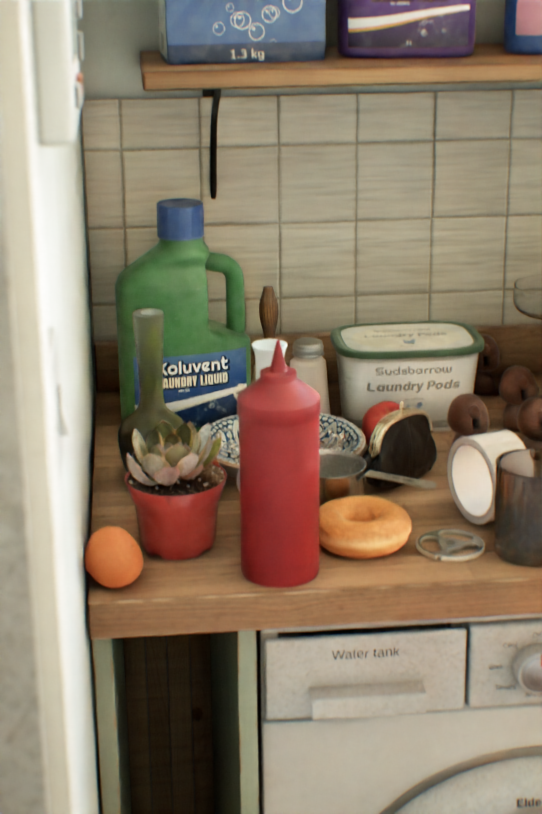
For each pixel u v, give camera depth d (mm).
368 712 1484
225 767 1809
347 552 1445
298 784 1542
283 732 1519
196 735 2145
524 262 1956
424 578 1414
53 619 776
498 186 1918
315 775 1540
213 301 1932
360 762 1540
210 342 1749
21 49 678
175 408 1764
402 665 1500
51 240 1074
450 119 1882
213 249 1909
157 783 2166
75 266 1502
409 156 1893
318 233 1915
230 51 1665
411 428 1626
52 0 869
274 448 1349
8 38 674
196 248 1727
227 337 1762
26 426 736
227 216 1896
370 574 1423
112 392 1949
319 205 1903
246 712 1489
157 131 1851
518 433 1785
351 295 1948
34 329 722
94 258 1897
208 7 1644
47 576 767
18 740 788
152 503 1430
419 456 1635
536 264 1958
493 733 1544
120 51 1823
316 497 1391
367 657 1492
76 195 1615
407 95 1867
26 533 748
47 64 881
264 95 1854
